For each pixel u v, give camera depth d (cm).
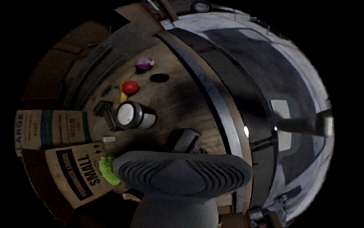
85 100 47.8
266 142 23.3
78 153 26.7
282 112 26.8
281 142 28.5
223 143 23.7
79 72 21.5
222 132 23.5
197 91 22.9
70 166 20.3
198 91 22.8
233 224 13.9
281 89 39.8
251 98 23.8
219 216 23.5
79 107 48.6
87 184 23.4
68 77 23.5
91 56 16.8
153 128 28.7
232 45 47.4
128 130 32.8
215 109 22.1
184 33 26.4
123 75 32.8
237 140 20.5
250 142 25.7
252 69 48.8
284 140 27.4
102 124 40.2
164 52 24.6
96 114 33.2
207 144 23.4
